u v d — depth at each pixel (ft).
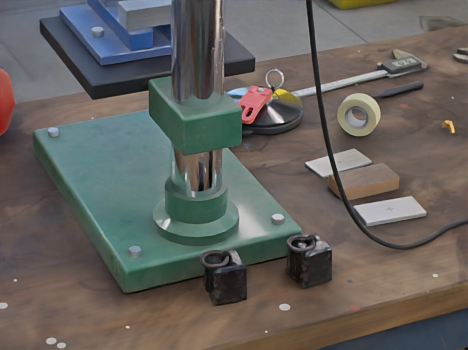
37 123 5.594
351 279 4.584
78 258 4.664
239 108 4.350
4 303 4.408
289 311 4.404
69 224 4.868
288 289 4.520
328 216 4.962
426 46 6.424
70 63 4.657
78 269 4.602
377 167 5.194
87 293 4.472
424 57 6.305
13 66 12.705
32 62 12.803
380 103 5.843
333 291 4.516
